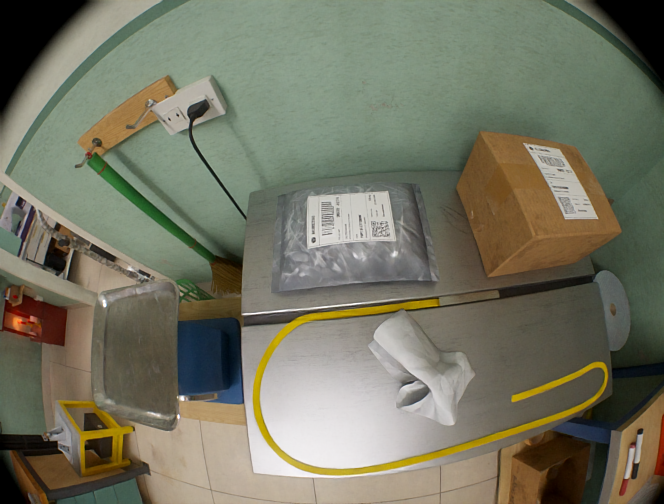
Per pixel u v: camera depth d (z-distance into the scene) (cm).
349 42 25.1
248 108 35.1
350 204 39.4
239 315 62.6
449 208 44.9
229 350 57.2
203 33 18.9
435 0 16.6
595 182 26.8
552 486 63.0
